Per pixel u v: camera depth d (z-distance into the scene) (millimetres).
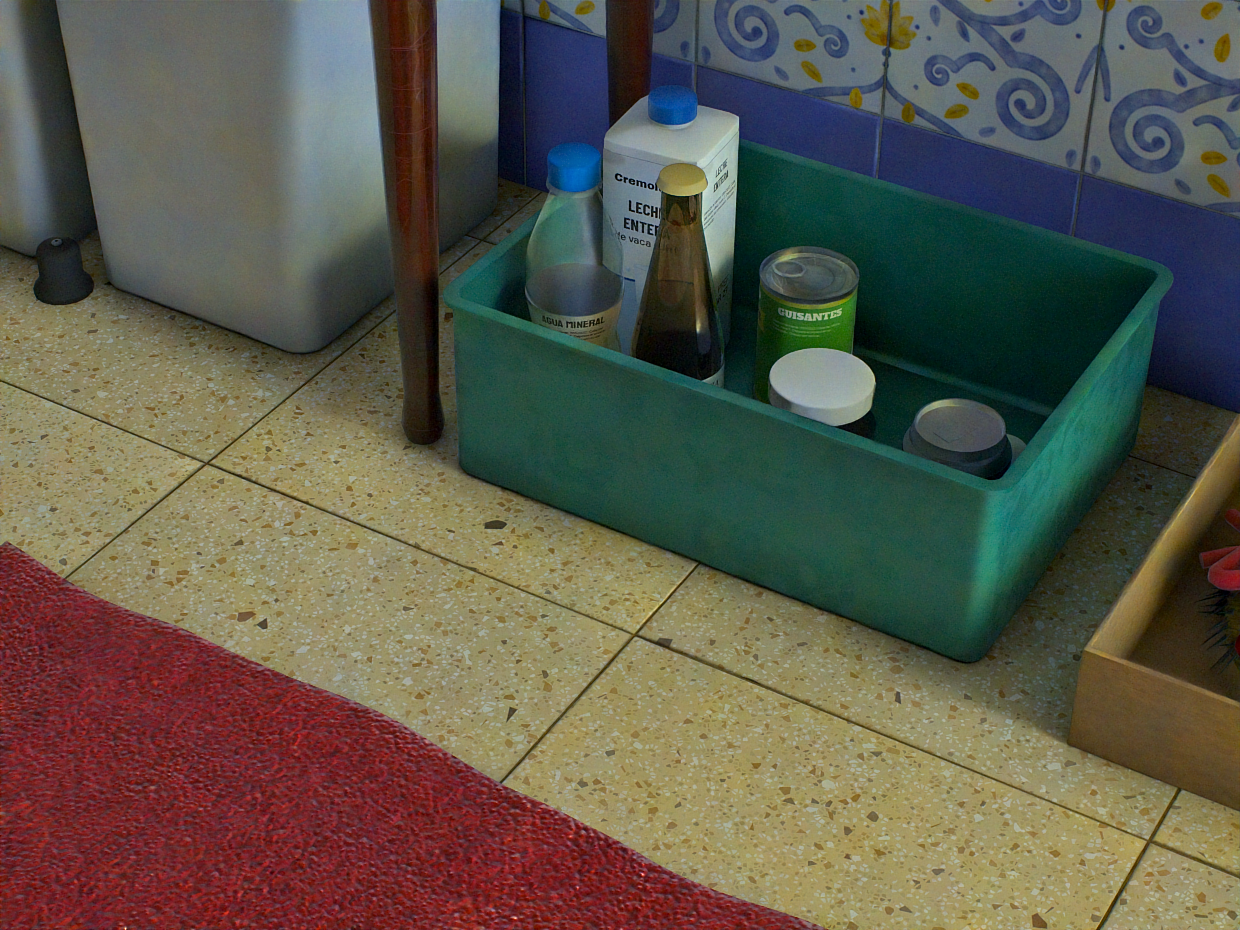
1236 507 1554
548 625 1462
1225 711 1306
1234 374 1629
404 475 1582
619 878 1283
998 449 1419
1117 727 1354
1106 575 1505
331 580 1495
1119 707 1345
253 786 1341
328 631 1456
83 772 1350
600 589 1490
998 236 1584
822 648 1447
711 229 1596
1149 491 1575
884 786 1353
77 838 1308
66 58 1650
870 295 1666
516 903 1273
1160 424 1635
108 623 1446
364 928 1258
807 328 1579
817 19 1657
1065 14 1553
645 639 1454
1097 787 1354
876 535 1415
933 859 1308
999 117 1621
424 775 1345
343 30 1579
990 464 1415
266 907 1269
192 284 1706
